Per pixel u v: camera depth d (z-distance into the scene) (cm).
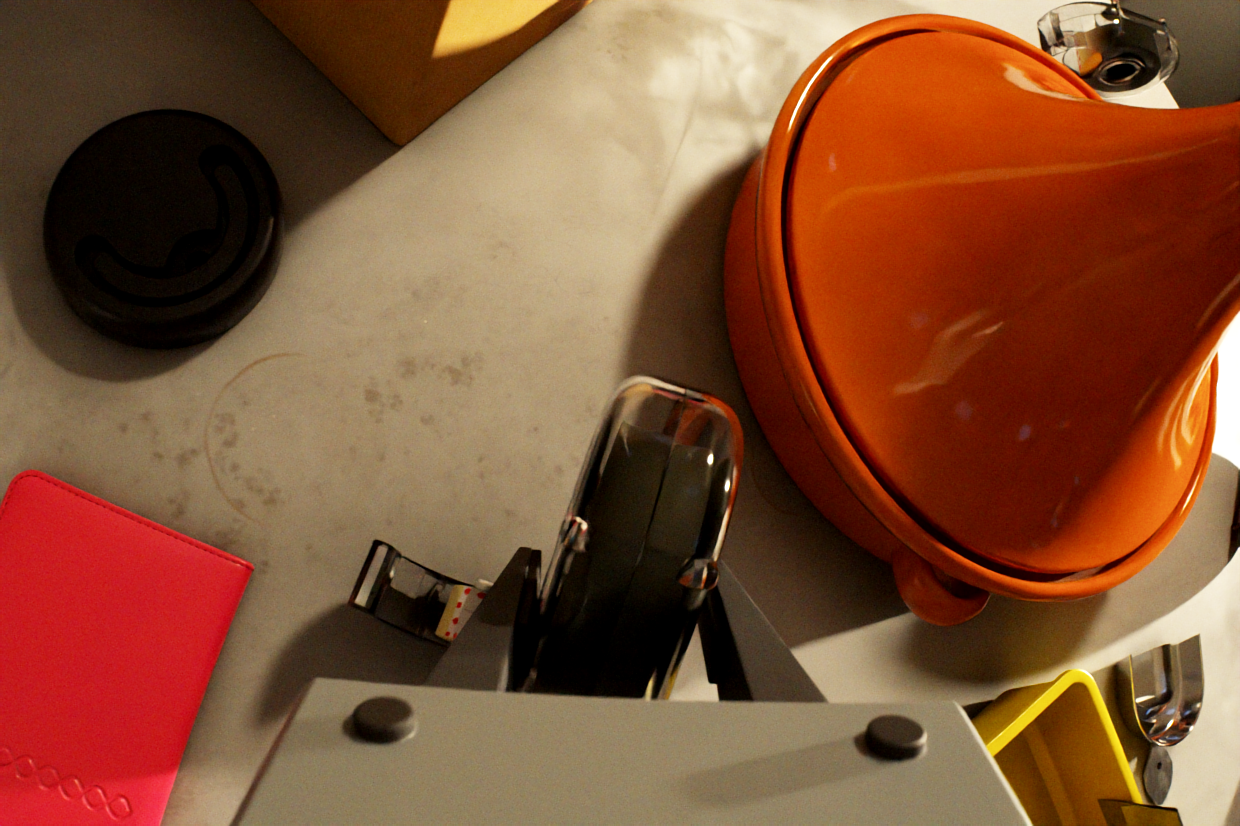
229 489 36.2
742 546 43.2
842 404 38.6
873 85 42.5
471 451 39.9
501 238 42.5
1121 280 34.2
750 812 7.9
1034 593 40.1
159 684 32.5
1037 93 40.3
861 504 39.4
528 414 41.1
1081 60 56.3
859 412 38.6
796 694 12.9
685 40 48.6
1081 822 45.2
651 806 8.0
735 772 8.5
